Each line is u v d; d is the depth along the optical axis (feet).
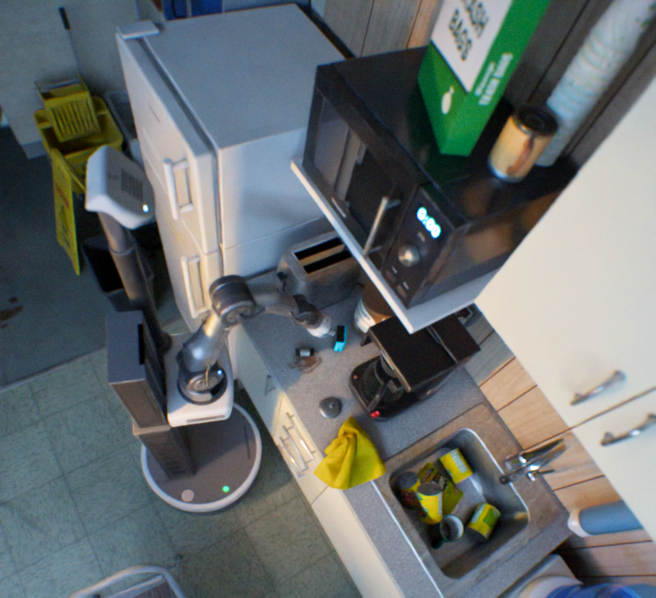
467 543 4.834
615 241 2.077
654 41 2.355
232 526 6.760
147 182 2.786
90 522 6.437
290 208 4.533
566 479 4.426
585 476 4.187
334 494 5.131
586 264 2.257
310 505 7.089
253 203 4.178
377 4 3.921
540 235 2.421
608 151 1.931
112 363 3.306
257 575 6.536
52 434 6.850
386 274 3.319
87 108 7.795
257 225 4.484
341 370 4.821
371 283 4.702
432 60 2.828
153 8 7.909
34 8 6.959
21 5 6.831
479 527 4.686
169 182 3.603
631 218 1.969
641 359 2.209
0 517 6.247
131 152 8.470
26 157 8.989
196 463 6.291
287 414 4.888
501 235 2.986
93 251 7.227
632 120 1.795
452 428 4.751
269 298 3.343
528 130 2.445
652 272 1.988
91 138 8.866
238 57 3.986
